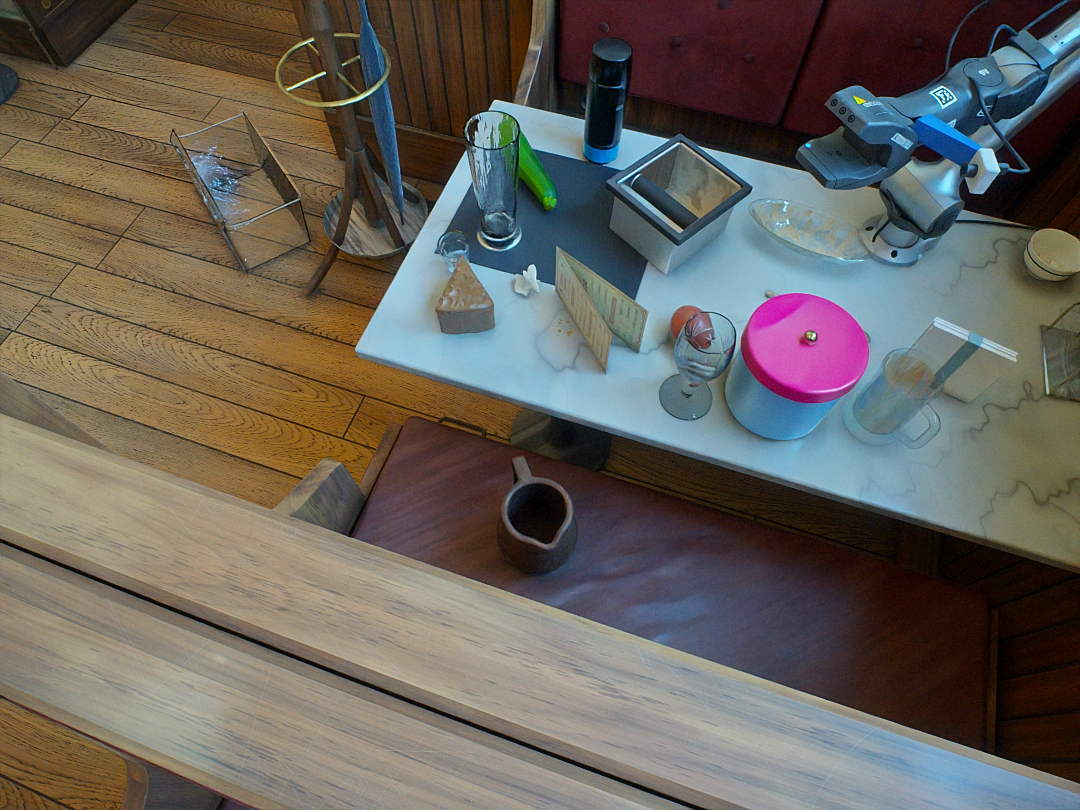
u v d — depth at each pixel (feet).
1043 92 3.032
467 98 6.217
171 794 2.795
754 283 3.548
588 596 3.666
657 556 3.771
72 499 1.241
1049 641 3.340
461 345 3.358
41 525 1.217
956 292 3.527
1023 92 2.758
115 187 7.247
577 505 3.912
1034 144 4.439
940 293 3.524
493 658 1.113
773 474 3.041
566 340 3.374
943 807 1.011
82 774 4.598
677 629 3.584
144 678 1.095
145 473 1.268
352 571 1.181
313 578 1.174
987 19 3.915
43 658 1.108
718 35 4.532
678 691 1.090
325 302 6.518
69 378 6.107
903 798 1.017
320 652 1.119
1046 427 3.152
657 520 3.871
